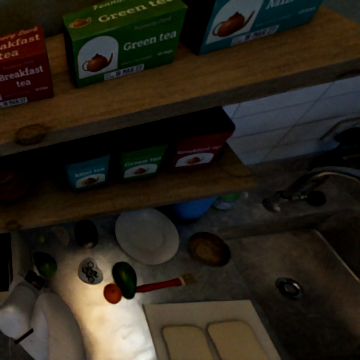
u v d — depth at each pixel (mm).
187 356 684
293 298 846
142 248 879
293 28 305
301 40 291
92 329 798
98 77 339
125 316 794
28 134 326
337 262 869
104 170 517
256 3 276
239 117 659
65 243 956
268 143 764
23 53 309
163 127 473
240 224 857
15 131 336
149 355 726
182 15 279
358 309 792
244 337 675
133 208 534
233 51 310
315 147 800
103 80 343
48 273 874
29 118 344
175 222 911
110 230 959
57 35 449
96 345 772
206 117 461
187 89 296
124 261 884
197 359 676
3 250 879
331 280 847
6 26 439
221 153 537
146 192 533
